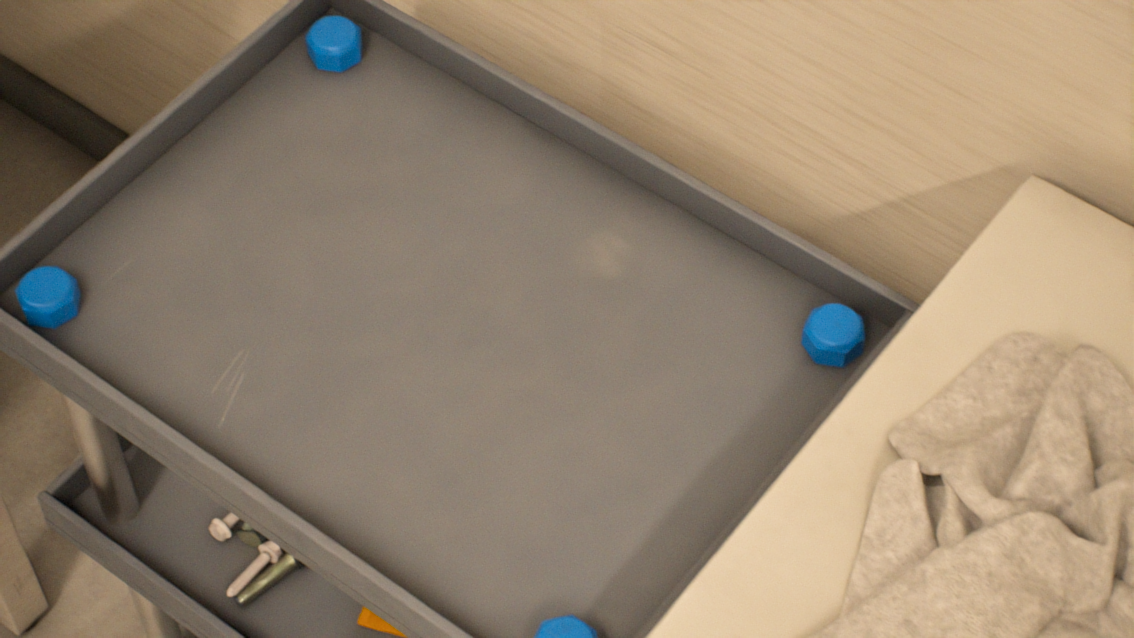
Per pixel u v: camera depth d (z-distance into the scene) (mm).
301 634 1516
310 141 1458
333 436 1315
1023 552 1145
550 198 1427
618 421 1320
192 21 1968
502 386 1336
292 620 1522
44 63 2243
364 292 1381
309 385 1337
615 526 1275
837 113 1459
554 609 1242
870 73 1409
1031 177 1339
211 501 1582
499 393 1333
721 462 1302
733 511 1281
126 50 2097
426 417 1323
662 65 1550
